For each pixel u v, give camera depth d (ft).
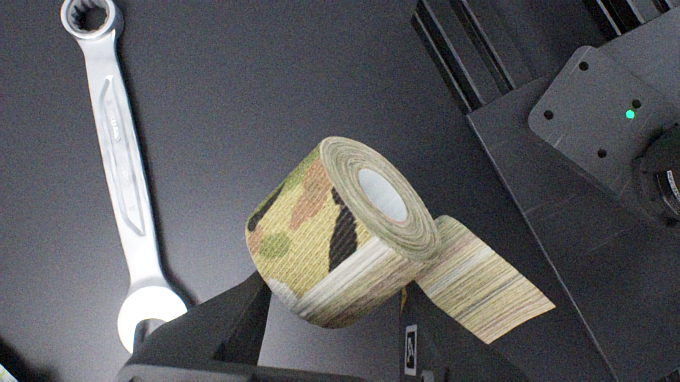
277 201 0.574
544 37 1.242
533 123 1.017
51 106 1.178
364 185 0.629
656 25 1.091
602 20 1.220
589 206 1.030
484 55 1.114
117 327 1.068
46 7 1.212
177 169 1.167
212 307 0.490
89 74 1.150
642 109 1.028
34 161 1.159
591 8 1.235
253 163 1.175
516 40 1.238
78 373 1.097
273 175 1.172
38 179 1.154
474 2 1.106
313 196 0.535
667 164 0.919
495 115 1.051
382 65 1.218
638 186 0.987
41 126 1.171
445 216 0.691
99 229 1.142
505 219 1.175
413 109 1.205
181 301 1.078
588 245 1.019
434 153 1.192
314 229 0.534
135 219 1.116
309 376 0.390
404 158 1.188
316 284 0.550
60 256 1.131
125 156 1.134
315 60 1.215
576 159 1.009
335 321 0.585
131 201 1.121
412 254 0.540
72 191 1.152
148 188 1.138
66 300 1.118
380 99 1.206
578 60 1.039
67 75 1.190
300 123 1.192
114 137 1.139
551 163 1.040
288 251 0.551
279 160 1.177
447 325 0.509
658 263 1.018
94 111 1.139
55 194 1.150
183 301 1.081
